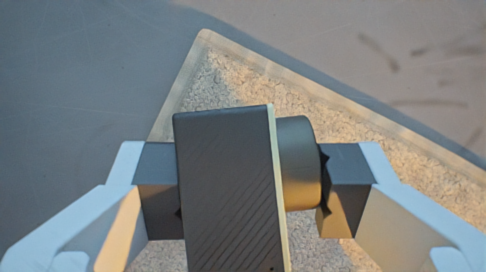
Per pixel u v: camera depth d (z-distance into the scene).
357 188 0.075
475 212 0.193
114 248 0.072
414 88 0.192
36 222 0.181
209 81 0.179
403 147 0.188
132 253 0.078
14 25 0.174
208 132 0.073
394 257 0.075
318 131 0.184
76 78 0.178
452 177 0.191
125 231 0.073
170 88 0.182
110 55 0.179
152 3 0.179
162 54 0.181
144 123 0.182
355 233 0.084
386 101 0.191
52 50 0.177
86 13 0.177
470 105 0.195
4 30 0.174
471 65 0.193
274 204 0.073
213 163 0.073
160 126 0.178
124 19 0.178
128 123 0.181
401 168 0.189
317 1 0.185
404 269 0.073
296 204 0.080
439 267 0.057
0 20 0.174
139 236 0.079
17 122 0.177
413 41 0.190
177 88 0.178
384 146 0.187
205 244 0.073
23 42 0.175
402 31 0.189
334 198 0.077
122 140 0.182
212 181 0.073
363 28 0.188
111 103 0.180
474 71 0.194
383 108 0.191
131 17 0.179
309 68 0.187
